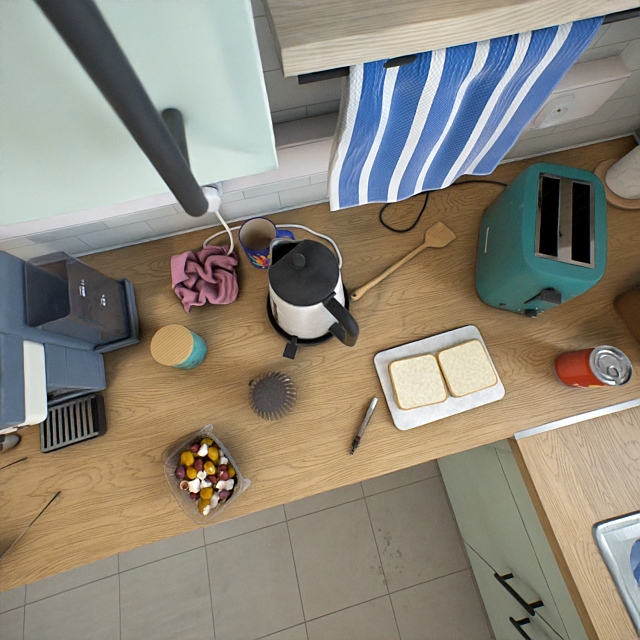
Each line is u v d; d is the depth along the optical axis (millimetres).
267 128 183
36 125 150
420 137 433
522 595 915
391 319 772
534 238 627
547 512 657
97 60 91
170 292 788
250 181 650
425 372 714
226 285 769
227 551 1387
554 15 285
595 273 607
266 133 187
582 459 686
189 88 151
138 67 138
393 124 416
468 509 1155
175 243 827
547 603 799
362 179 501
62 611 1328
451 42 282
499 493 897
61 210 202
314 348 751
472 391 703
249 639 1303
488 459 913
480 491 1017
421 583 1361
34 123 149
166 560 1376
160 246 824
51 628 1313
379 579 1362
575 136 885
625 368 640
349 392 722
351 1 269
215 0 123
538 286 638
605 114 829
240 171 210
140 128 112
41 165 170
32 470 672
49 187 184
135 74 102
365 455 685
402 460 682
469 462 1047
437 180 550
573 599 642
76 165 175
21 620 1321
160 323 765
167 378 728
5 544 635
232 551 1387
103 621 1319
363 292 781
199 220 814
